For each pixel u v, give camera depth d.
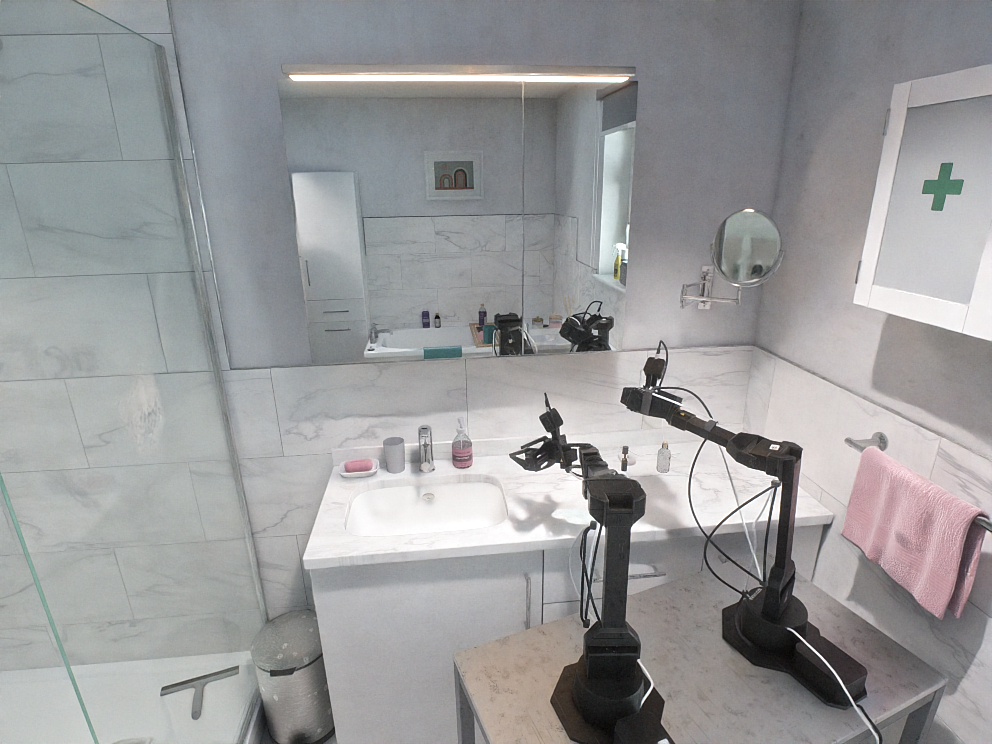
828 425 1.498
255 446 1.750
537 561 1.445
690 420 1.213
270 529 1.853
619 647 1.010
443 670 1.529
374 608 1.433
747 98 1.589
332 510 1.542
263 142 1.480
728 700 1.056
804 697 1.058
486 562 1.427
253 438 1.741
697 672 1.120
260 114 1.458
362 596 1.416
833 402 1.475
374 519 1.721
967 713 1.115
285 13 1.390
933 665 1.194
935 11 1.117
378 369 1.715
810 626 1.219
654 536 1.438
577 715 1.023
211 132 1.458
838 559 1.482
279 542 1.873
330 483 1.685
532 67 1.331
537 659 1.160
